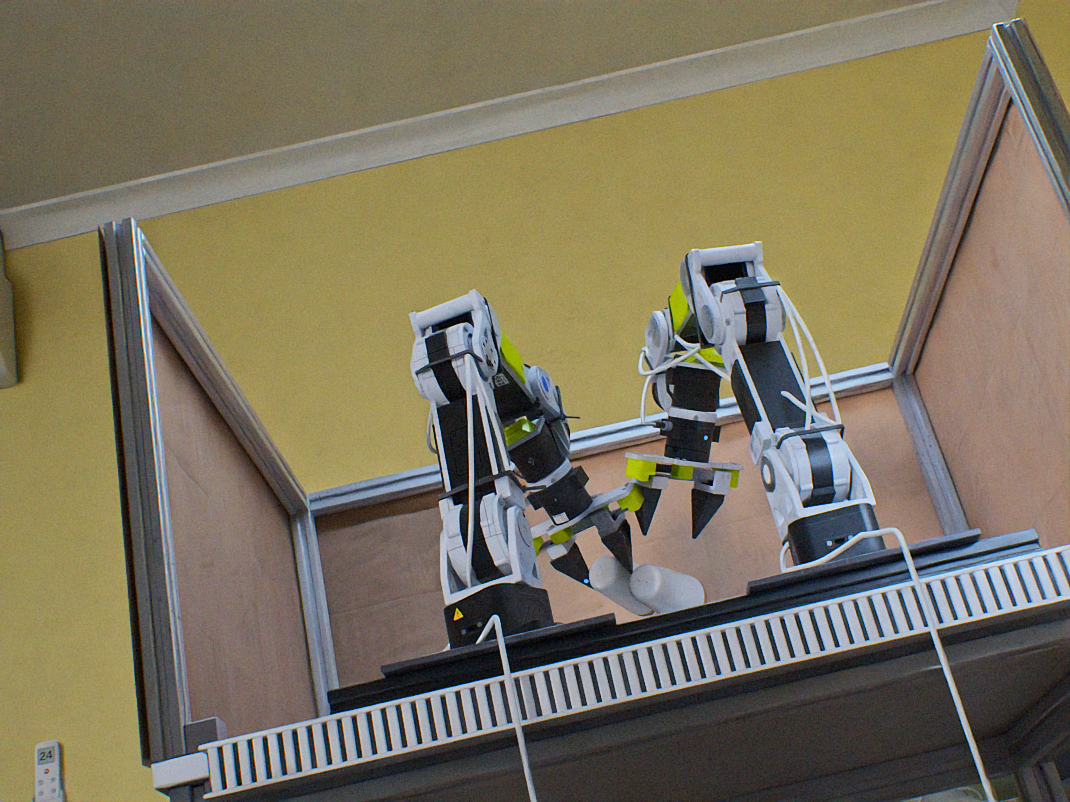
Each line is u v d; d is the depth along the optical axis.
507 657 1.220
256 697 1.649
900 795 1.848
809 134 3.478
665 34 3.438
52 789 2.918
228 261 3.461
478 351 1.433
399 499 2.149
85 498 3.220
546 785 1.527
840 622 1.168
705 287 1.493
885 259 3.312
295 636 1.975
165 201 3.535
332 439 3.232
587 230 3.413
